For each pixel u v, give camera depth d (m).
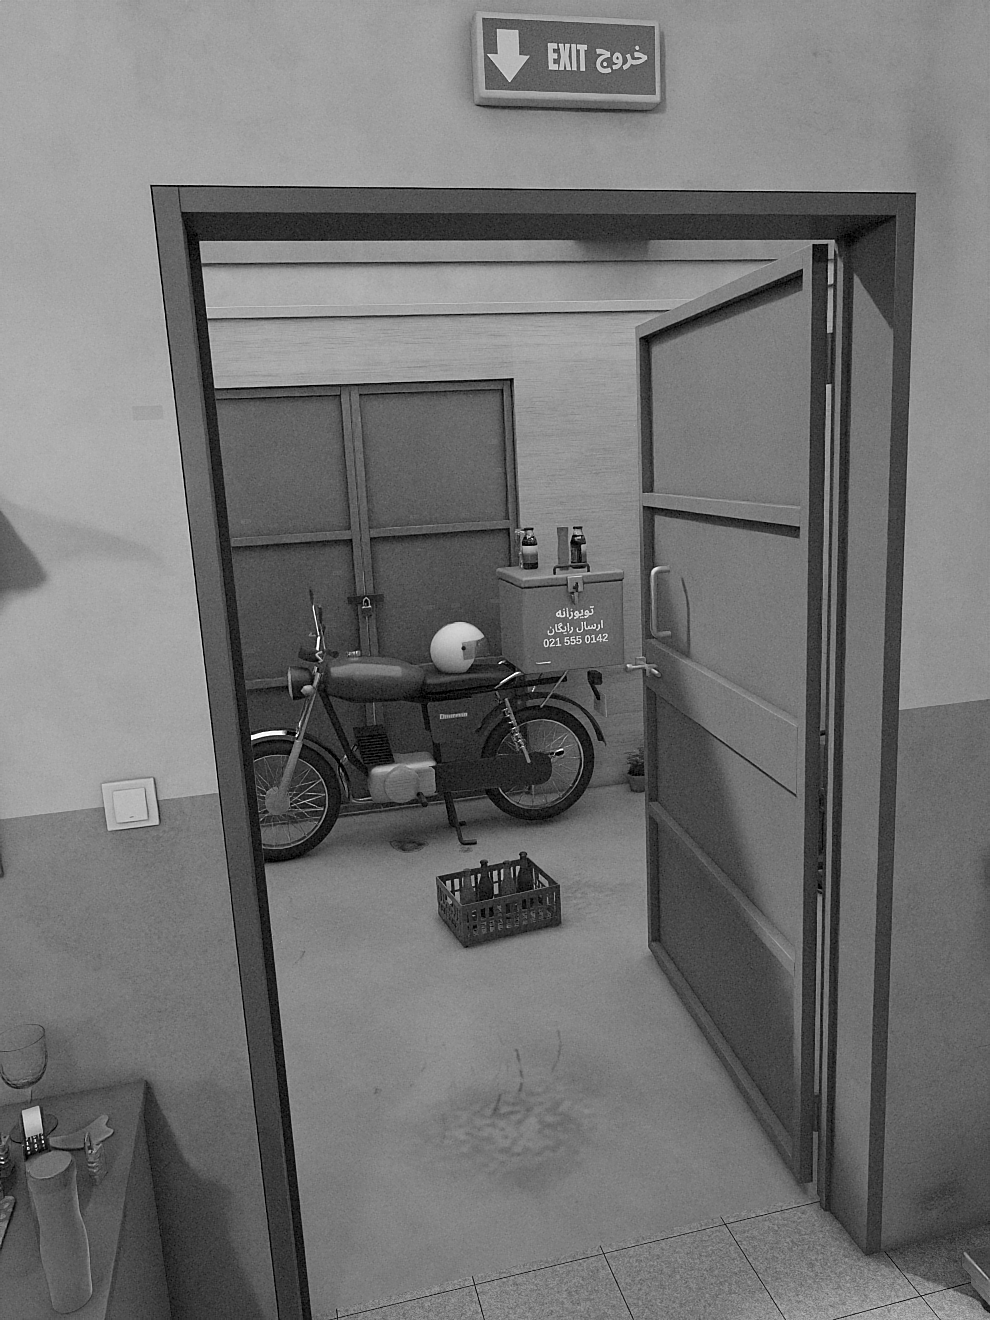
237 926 1.716
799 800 2.212
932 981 2.099
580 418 4.959
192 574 1.589
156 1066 1.729
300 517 4.809
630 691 5.303
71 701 1.581
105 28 1.420
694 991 3.172
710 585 2.741
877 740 1.968
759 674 2.456
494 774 4.644
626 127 1.619
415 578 4.999
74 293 1.474
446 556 5.015
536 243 7.828
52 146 1.432
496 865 3.998
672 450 2.964
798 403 2.132
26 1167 1.353
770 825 2.463
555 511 5.018
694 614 2.888
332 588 4.910
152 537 1.564
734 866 2.731
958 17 1.717
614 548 5.130
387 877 4.336
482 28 1.502
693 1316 2.070
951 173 1.768
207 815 1.667
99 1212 1.417
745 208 1.691
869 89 1.704
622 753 5.360
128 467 1.537
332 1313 2.123
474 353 4.776
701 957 3.075
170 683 1.613
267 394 4.630
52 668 1.565
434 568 5.012
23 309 1.462
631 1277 2.175
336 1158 2.596
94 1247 1.353
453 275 7.772
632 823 4.815
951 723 1.988
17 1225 1.400
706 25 1.619
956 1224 2.246
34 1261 1.334
